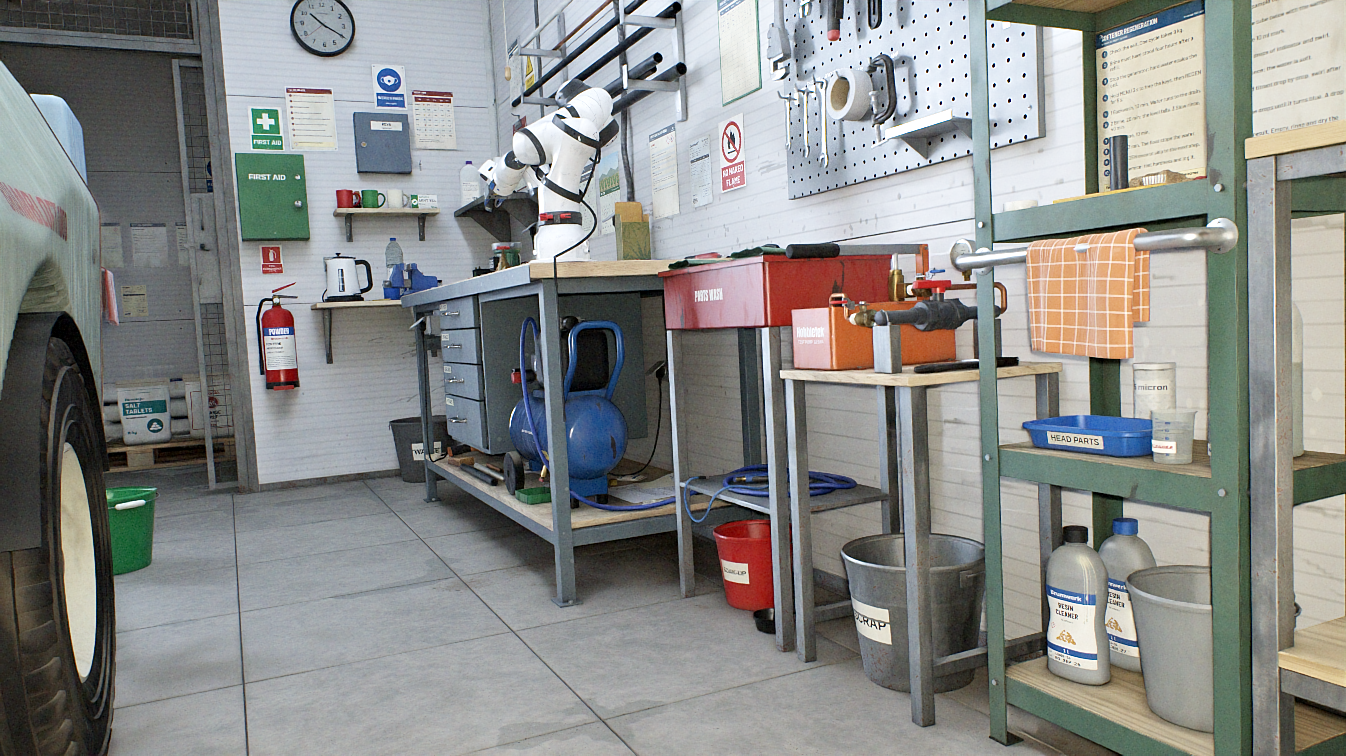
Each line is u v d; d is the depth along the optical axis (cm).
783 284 201.3
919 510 163.1
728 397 295.4
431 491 411.4
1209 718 131.6
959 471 203.8
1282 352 101.6
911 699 167.5
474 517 371.5
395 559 309.3
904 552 202.0
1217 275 117.4
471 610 248.7
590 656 209.6
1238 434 116.7
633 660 205.8
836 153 231.4
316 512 400.0
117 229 628.6
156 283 640.0
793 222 254.6
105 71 622.2
